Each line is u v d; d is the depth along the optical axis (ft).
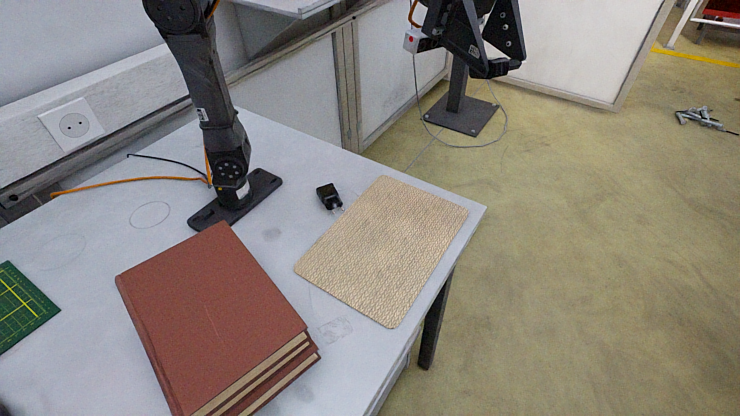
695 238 5.308
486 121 7.391
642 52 6.473
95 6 2.551
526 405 3.794
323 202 2.411
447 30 1.519
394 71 6.473
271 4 2.898
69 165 2.628
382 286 1.997
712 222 5.519
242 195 2.334
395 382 3.958
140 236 2.270
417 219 2.338
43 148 2.388
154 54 2.804
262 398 1.574
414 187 2.547
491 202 5.846
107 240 2.250
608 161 6.538
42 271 2.096
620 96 7.058
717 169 6.362
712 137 7.011
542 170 6.382
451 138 7.062
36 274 2.082
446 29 1.521
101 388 1.654
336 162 2.759
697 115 7.335
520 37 1.565
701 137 7.014
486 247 5.220
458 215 2.359
